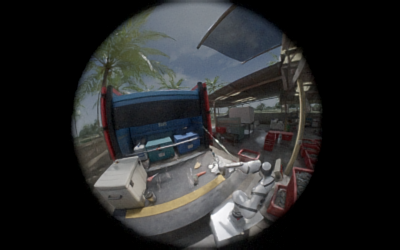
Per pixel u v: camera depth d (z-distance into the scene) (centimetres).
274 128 322.7
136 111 92.4
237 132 319.5
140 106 95.6
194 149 165.4
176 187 63.3
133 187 34.2
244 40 43.1
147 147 112.1
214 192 53.6
